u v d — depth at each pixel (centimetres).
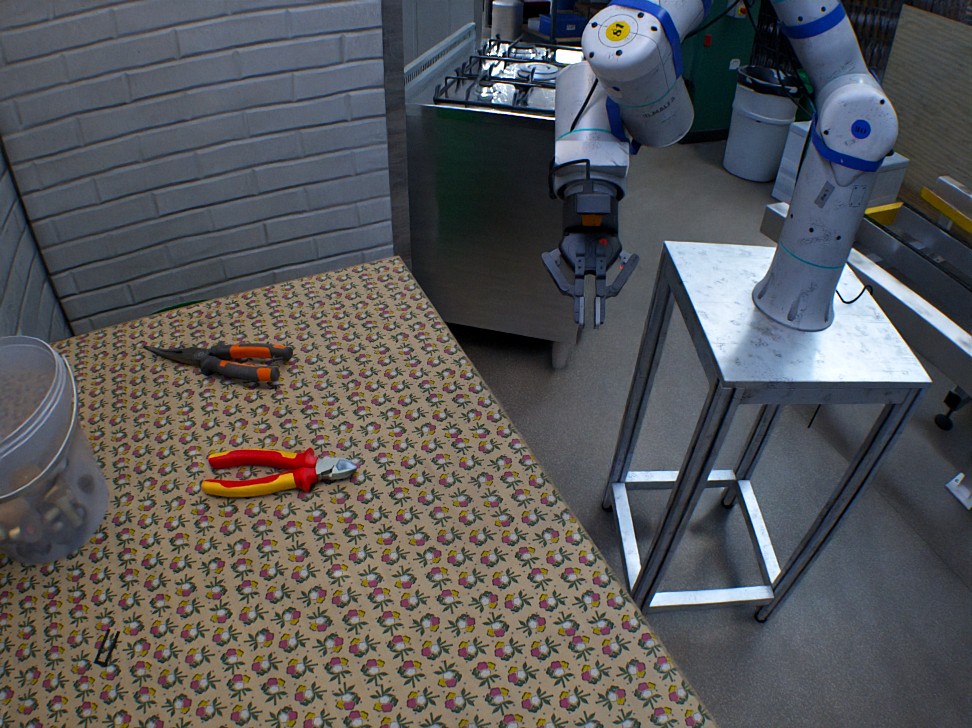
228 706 50.5
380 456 74.1
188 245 155.7
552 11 531.7
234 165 148.5
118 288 153.4
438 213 192.0
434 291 211.6
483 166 178.3
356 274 103.3
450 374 85.4
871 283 195.9
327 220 169.5
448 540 65.6
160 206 145.9
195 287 163.8
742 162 354.4
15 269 118.6
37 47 109.7
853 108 78.6
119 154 133.3
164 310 142.2
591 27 69.4
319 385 83.0
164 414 77.9
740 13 337.8
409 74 178.7
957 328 175.4
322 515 67.4
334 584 61.1
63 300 147.6
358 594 60.4
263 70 137.2
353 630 57.4
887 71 336.9
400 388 83.0
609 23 68.3
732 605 141.8
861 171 84.0
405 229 181.9
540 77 193.8
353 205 170.1
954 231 328.6
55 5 106.5
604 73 69.8
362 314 95.0
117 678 51.1
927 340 179.6
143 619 56.2
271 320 93.5
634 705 52.1
